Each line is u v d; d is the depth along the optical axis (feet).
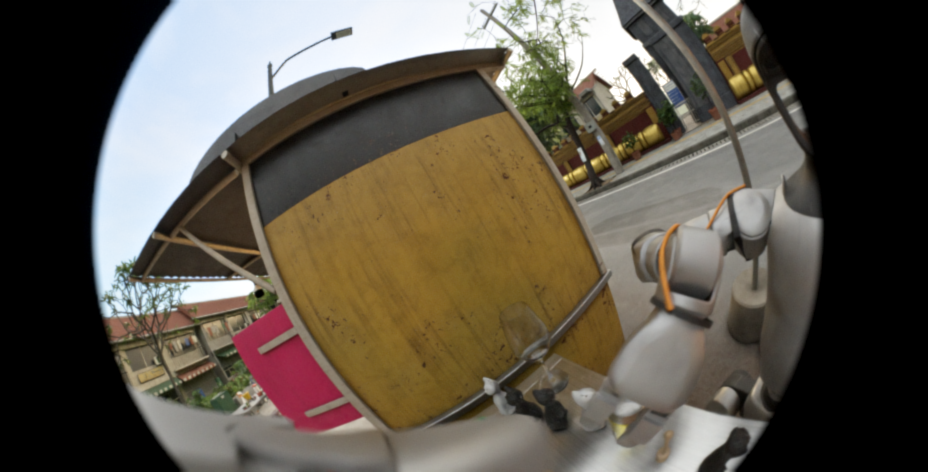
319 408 1.185
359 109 1.786
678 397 0.185
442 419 1.422
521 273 1.928
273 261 1.340
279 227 1.422
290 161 1.526
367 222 1.651
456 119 2.038
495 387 1.087
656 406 0.223
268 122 1.279
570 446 0.584
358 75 1.554
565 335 1.946
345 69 1.741
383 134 1.809
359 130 1.753
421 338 1.601
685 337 0.239
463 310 1.732
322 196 1.577
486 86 2.251
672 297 0.296
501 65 2.380
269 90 8.421
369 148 1.753
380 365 1.466
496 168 2.049
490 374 1.683
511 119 2.237
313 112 1.612
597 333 2.076
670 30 0.743
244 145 1.231
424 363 1.564
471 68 2.215
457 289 1.751
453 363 1.624
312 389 1.237
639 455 0.277
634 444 0.243
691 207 4.815
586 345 2.005
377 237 1.654
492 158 2.059
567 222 2.183
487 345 1.728
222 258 1.153
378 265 1.619
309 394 1.213
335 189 1.617
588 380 0.964
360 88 1.721
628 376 0.325
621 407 0.441
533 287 1.938
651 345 0.308
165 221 0.700
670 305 0.285
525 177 2.126
